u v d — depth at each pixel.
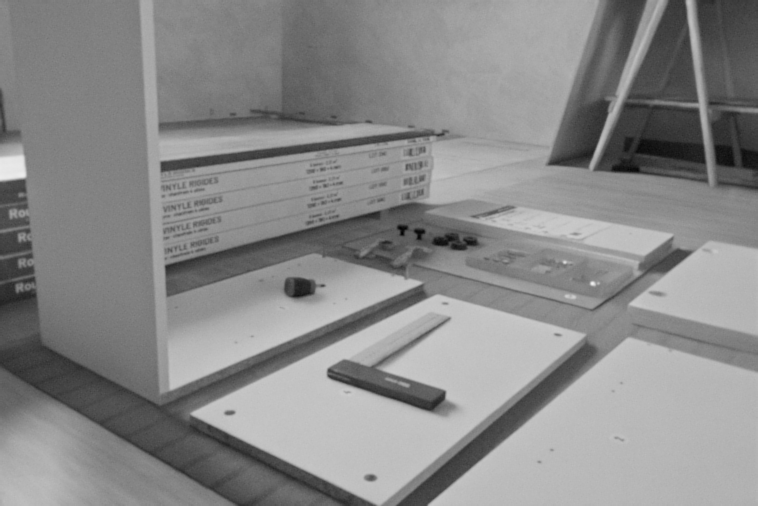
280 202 1.590
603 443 0.822
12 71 3.190
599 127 3.286
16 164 1.218
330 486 0.728
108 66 0.815
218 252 1.559
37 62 0.903
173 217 1.363
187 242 1.402
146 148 0.804
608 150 3.381
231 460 0.785
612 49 3.014
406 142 1.936
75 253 0.942
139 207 0.834
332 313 1.180
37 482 0.740
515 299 1.335
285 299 1.234
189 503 0.717
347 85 4.235
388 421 0.849
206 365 0.973
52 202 0.951
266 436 0.805
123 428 0.839
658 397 0.940
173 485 0.745
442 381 0.957
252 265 1.480
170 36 3.813
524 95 3.579
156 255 0.842
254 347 1.037
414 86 3.957
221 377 0.970
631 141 3.308
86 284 0.941
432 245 1.660
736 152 2.962
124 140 0.826
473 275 1.454
